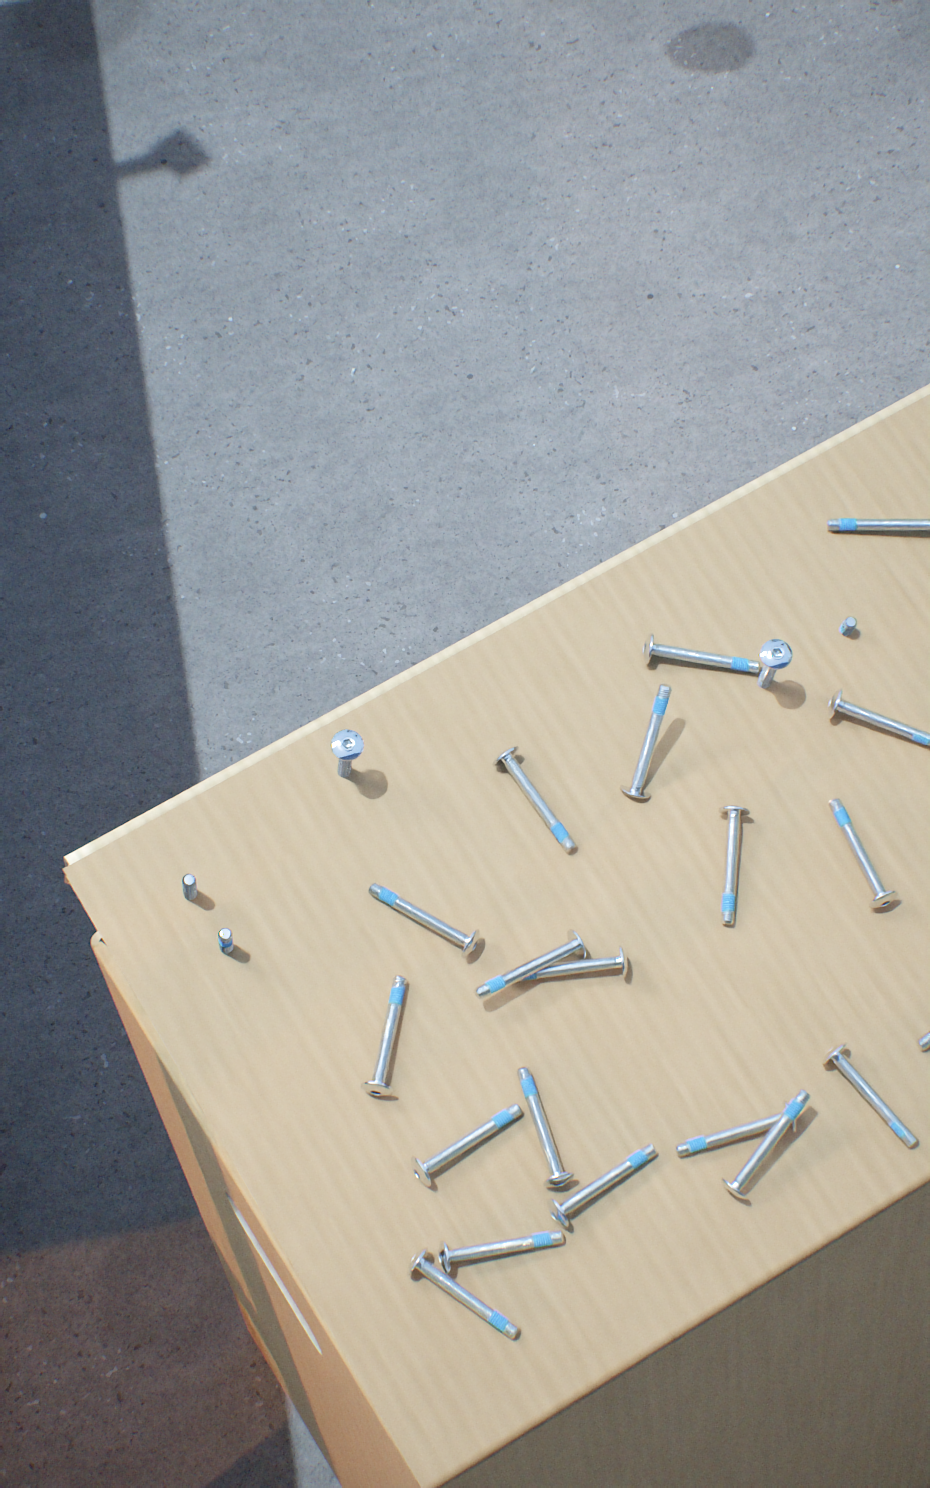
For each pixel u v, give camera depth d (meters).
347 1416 1.396
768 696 1.333
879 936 1.299
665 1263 1.249
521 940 1.289
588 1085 1.271
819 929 1.299
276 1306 1.457
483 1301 1.235
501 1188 1.255
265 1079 1.263
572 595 1.344
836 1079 1.278
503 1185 1.255
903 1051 1.283
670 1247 1.251
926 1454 1.621
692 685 1.333
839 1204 1.260
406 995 1.278
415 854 1.299
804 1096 1.252
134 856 1.290
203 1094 1.259
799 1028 1.284
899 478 1.373
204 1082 1.261
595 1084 1.271
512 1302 1.240
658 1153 1.263
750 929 1.297
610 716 1.326
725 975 1.290
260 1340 1.726
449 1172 1.255
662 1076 1.274
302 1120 1.258
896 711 1.334
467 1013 1.278
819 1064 1.279
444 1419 1.224
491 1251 1.238
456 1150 1.250
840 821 1.309
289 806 1.302
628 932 1.293
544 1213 1.252
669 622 1.342
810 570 1.355
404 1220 1.248
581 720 1.324
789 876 1.306
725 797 1.316
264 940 1.282
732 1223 1.255
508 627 1.336
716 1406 1.345
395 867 1.296
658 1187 1.259
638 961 1.290
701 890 1.302
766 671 1.316
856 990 1.291
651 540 1.355
